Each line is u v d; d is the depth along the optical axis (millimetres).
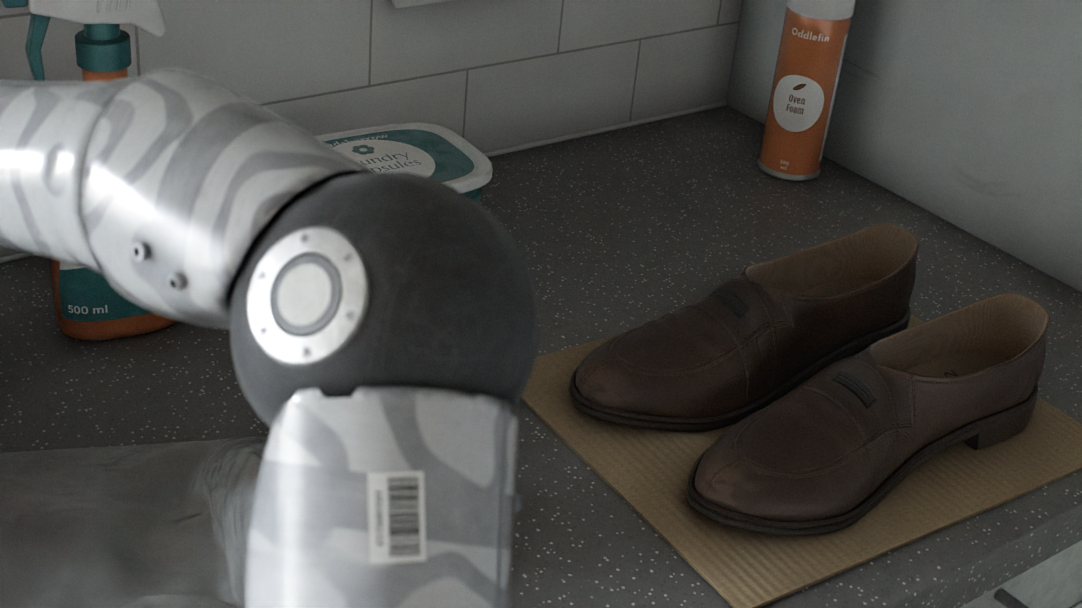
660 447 893
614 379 898
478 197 1043
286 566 382
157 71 468
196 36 1046
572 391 911
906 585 800
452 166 1038
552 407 922
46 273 1025
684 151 1319
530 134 1293
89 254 466
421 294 387
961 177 1210
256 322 397
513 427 411
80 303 931
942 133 1216
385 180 414
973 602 952
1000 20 1141
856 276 1047
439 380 391
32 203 469
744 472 817
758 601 773
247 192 419
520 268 420
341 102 1151
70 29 986
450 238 399
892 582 801
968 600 843
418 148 1061
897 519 848
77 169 453
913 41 1219
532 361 429
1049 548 882
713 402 908
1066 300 1120
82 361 929
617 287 1077
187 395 905
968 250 1184
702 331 930
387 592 374
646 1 1303
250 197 418
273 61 1095
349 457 380
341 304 386
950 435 894
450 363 391
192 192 425
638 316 1041
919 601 802
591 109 1325
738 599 773
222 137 436
